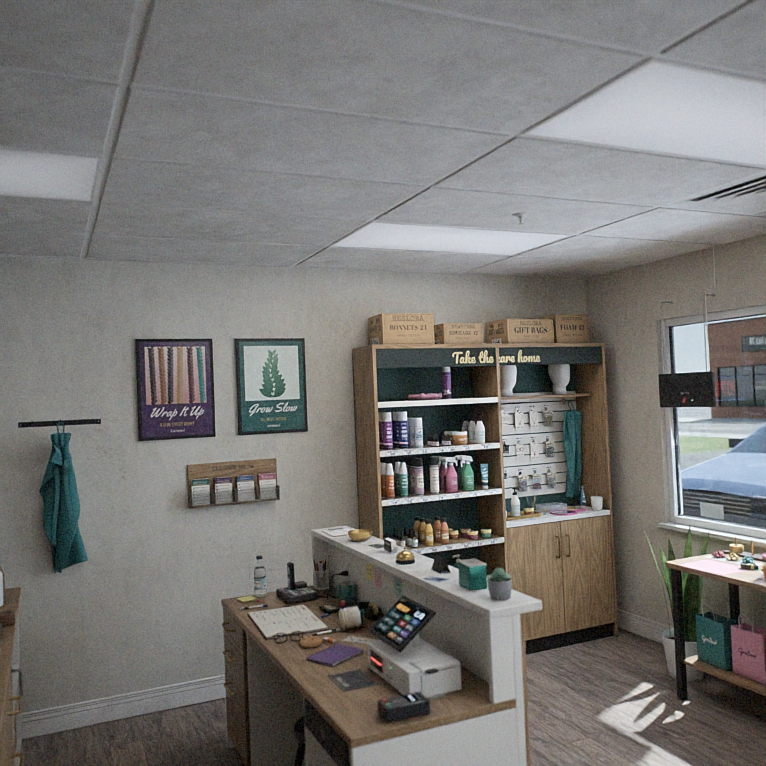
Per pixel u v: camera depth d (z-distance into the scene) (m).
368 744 2.226
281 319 4.704
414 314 4.747
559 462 5.518
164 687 4.316
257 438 4.610
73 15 1.601
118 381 4.287
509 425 5.337
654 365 5.097
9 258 4.079
